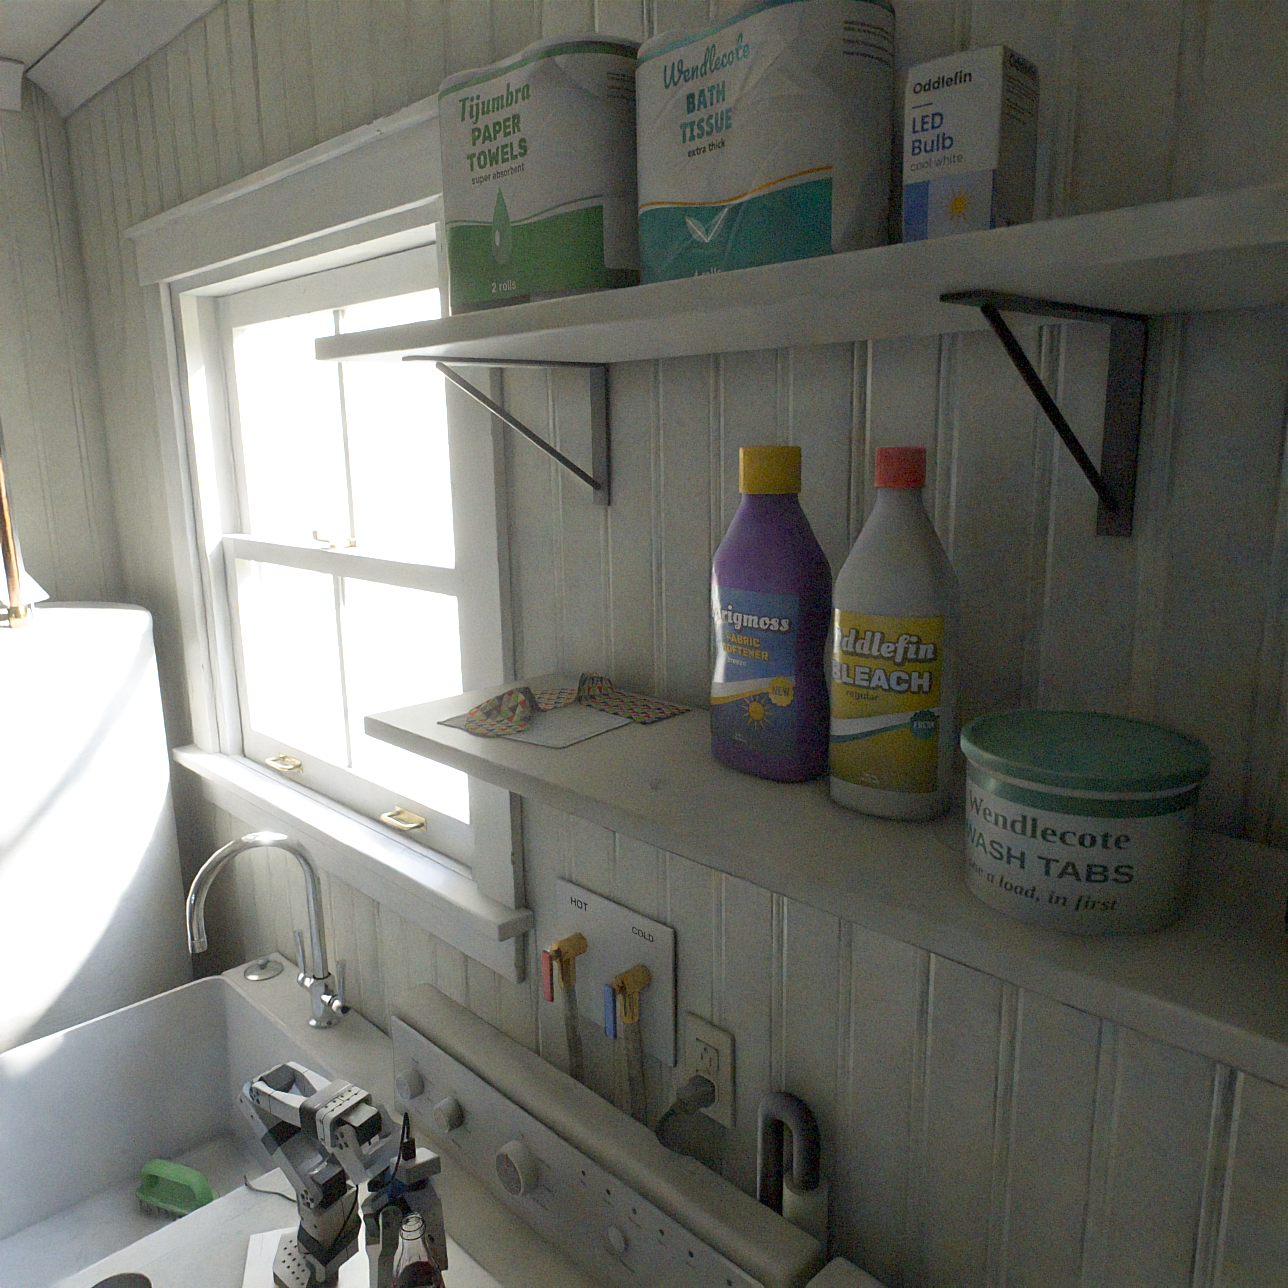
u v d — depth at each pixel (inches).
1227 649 27.27
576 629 46.49
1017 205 24.13
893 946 36.64
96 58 73.37
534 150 34.07
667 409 40.34
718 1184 41.46
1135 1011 20.39
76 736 69.18
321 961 66.87
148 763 74.94
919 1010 36.28
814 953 39.37
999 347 30.39
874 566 28.42
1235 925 22.95
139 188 73.74
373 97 51.22
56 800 68.82
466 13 45.16
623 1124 45.15
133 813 73.47
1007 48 22.85
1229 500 26.67
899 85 31.33
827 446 35.27
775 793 31.75
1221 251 16.84
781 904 40.19
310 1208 42.33
